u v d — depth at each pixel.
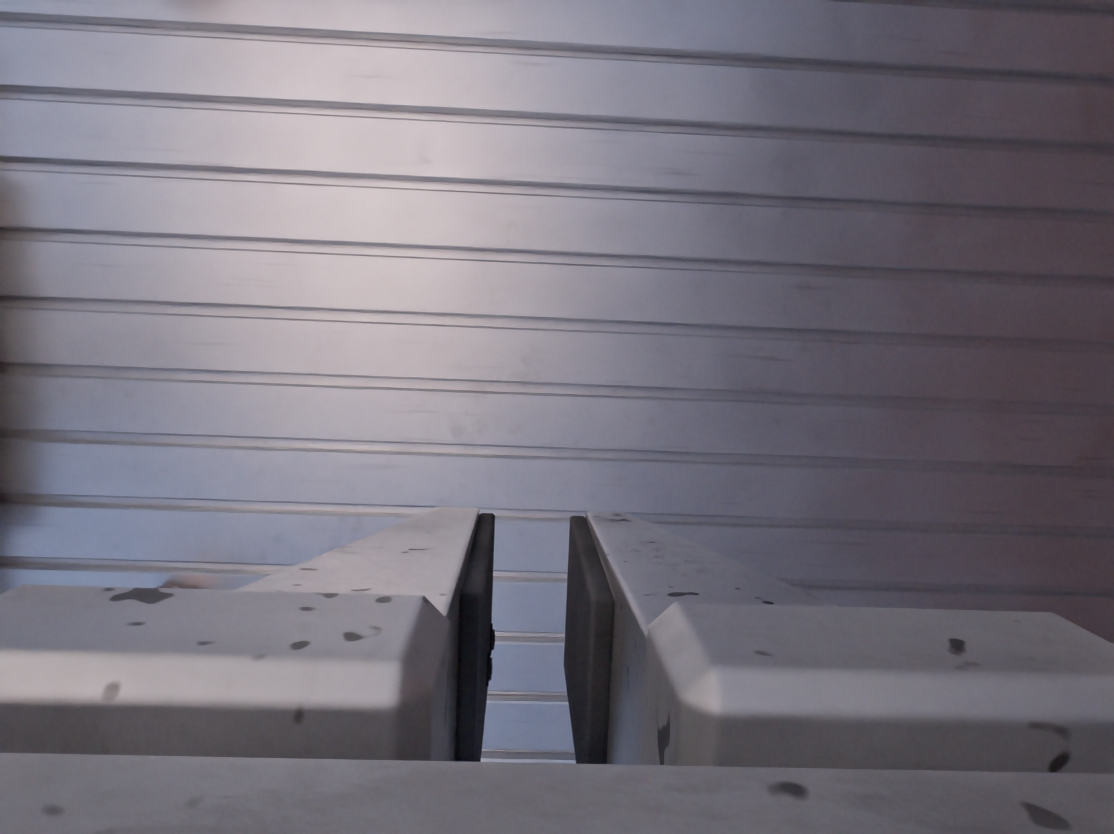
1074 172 0.630
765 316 0.635
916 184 0.626
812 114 0.617
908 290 0.636
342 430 0.633
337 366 0.627
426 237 0.618
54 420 0.624
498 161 0.613
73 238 0.620
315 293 0.620
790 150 0.620
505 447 0.652
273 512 0.640
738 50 0.609
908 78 0.616
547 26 0.602
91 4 0.589
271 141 0.605
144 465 0.631
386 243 0.618
